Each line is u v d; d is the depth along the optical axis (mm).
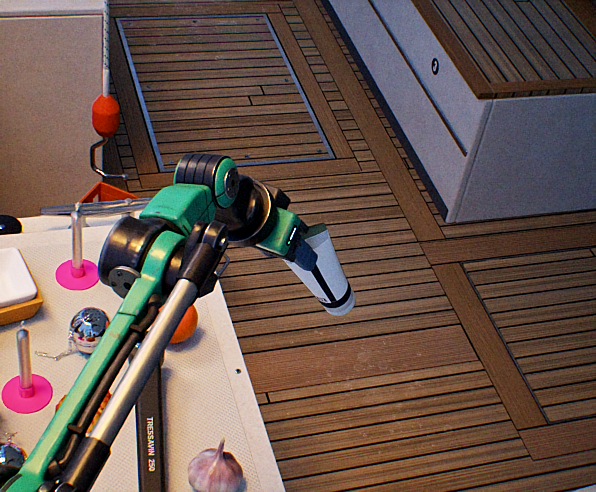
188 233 716
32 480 588
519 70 2600
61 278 1283
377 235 2720
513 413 2338
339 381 2332
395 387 2342
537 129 2642
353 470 2157
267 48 3312
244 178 801
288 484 2107
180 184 757
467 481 2180
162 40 3253
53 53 2227
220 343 1248
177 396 1178
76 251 1258
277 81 3181
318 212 2752
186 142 2889
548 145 2697
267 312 2454
